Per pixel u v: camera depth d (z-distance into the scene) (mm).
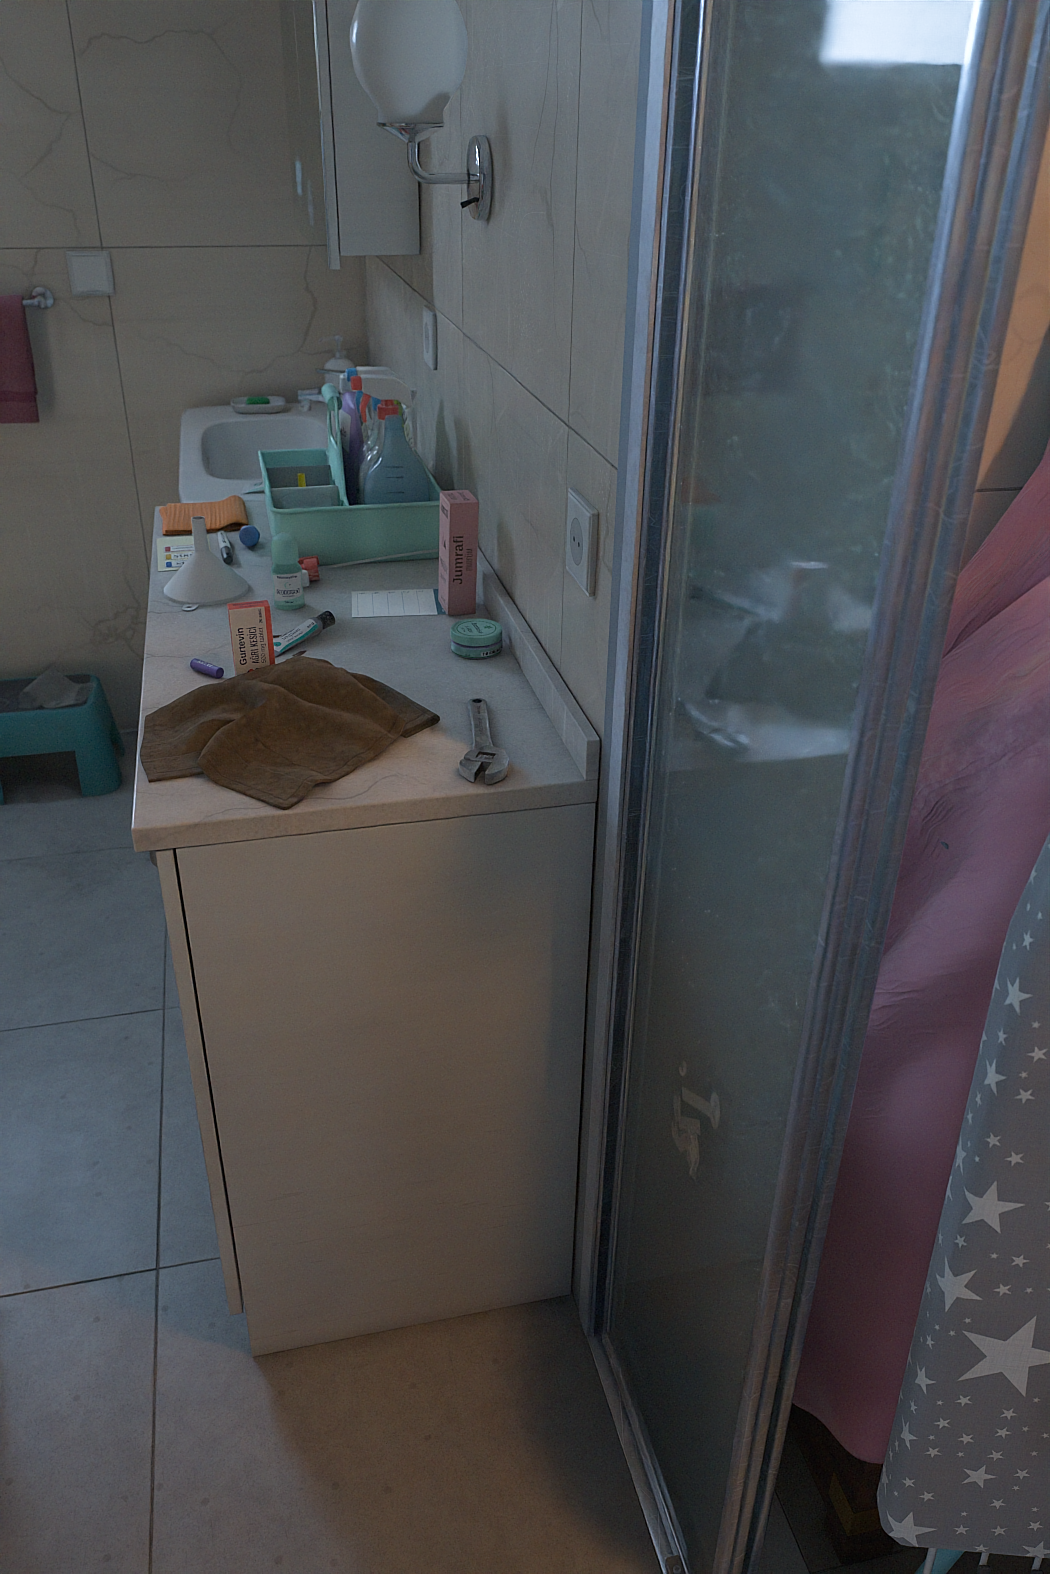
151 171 2679
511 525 1648
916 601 779
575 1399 1630
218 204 2741
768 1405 1192
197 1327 1716
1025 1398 1085
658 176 988
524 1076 1538
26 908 2583
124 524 3034
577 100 1178
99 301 2780
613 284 1129
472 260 1716
